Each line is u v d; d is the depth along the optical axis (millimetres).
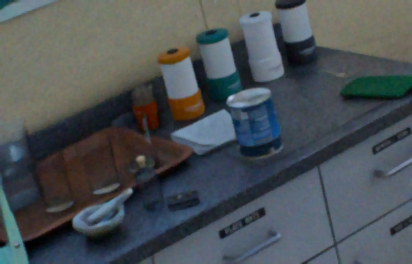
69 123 2452
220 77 2530
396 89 2341
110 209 2042
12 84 2377
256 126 2172
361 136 2240
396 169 2295
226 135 2313
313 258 2256
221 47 2507
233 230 2121
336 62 2605
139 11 2525
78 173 2336
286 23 2631
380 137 2301
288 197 2186
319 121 2303
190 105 2470
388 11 2970
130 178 2250
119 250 1974
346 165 2260
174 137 2369
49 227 2075
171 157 2301
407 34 3026
